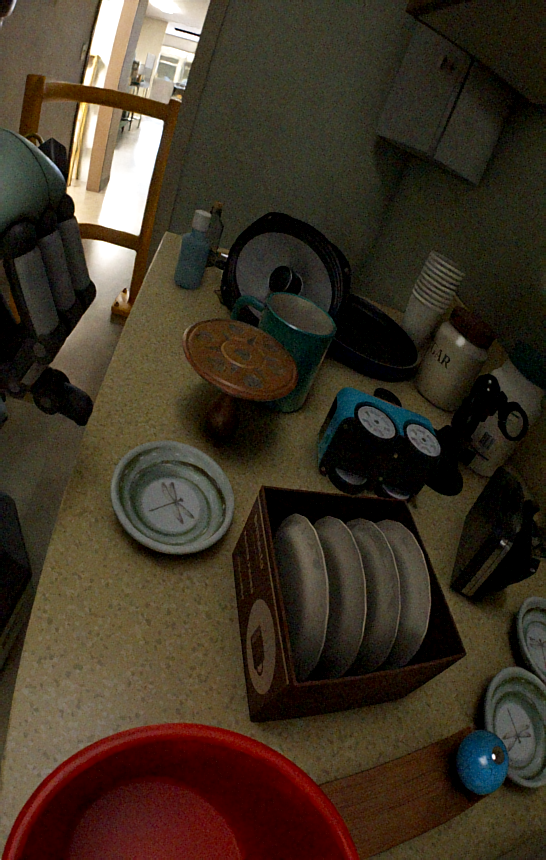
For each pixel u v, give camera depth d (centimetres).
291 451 40.6
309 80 95.5
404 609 22.2
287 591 21.8
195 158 105.0
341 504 27.9
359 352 61.7
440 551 37.3
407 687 22.2
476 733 18.9
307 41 89.3
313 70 94.0
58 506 120.0
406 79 86.0
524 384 43.9
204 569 27.6
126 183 406.9
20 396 19.8
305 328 46.5
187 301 55.6
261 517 24.2
